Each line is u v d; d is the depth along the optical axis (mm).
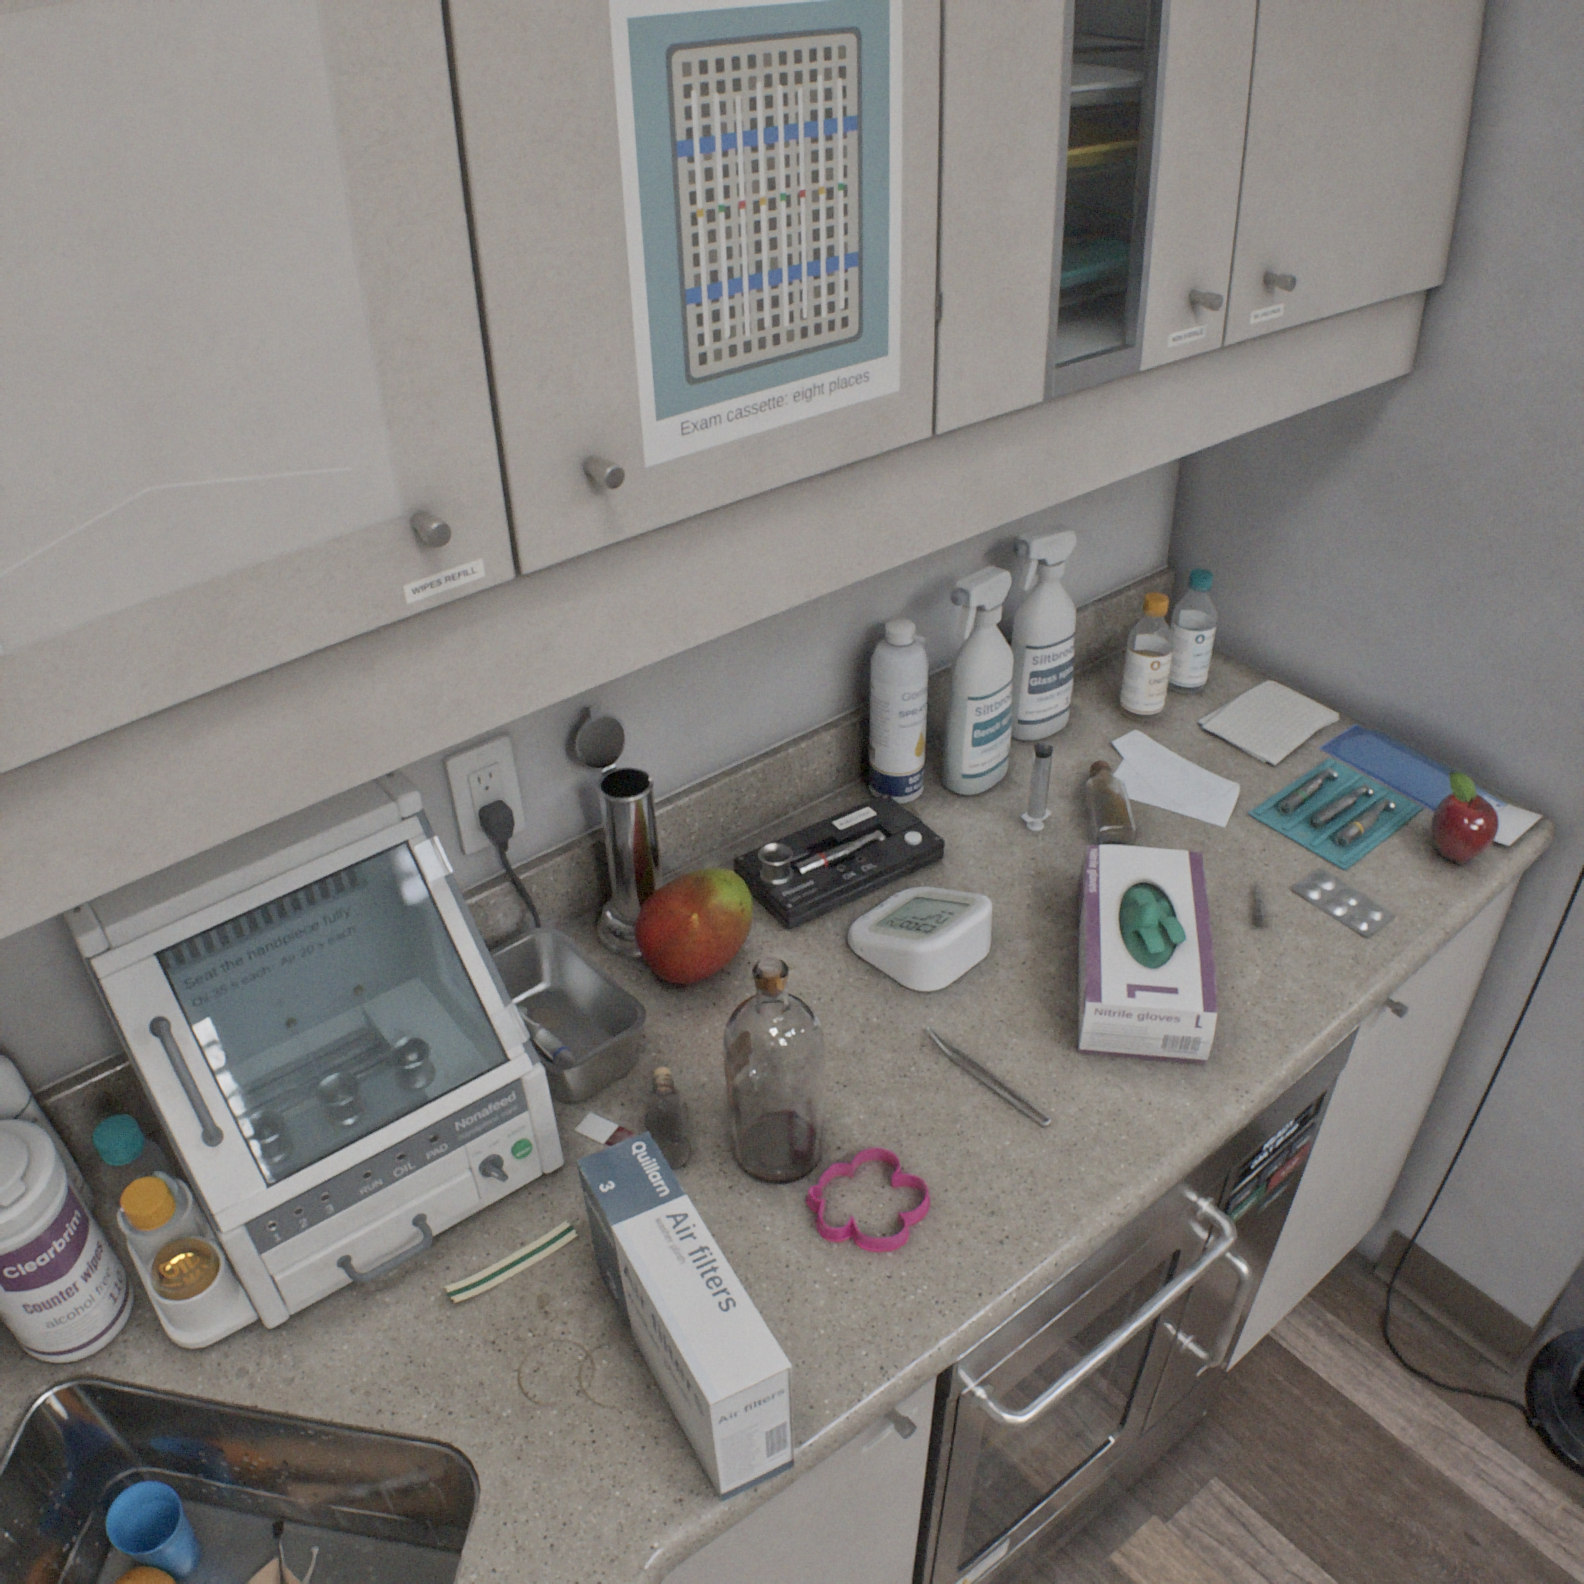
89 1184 1153
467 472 758
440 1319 1045
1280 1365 1923
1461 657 1548
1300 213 1141
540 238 716
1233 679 1796
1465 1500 1710
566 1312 1050
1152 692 1689
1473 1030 1736
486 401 744
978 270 931
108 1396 1007
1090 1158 1159
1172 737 1687
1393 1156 1838
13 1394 974
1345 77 1093
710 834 1508
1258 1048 1254
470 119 657
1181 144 1001
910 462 1008
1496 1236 1822
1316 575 1678
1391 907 1409
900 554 1049
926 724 1663
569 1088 1208
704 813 1487
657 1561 885
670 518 866
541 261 723
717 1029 1303
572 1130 1205
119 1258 1088
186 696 711
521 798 1339
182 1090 950
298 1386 993
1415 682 1616
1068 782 1615
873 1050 1275
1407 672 1621
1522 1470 1735
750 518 936
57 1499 994
